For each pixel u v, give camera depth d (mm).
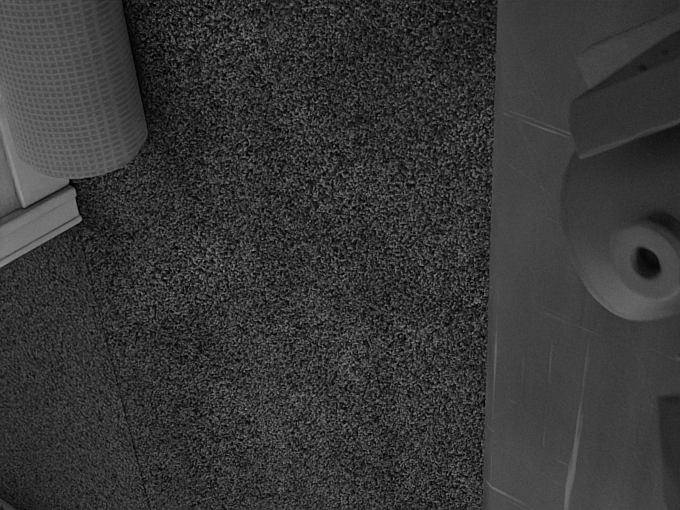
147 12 1424
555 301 249
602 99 145
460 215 1335
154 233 1694
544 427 275
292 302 1608
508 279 253
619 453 266
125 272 1798
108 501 2331
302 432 1785
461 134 1260
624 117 142
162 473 2128
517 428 280
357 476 1784
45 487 2471
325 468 1808
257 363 1744
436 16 1186
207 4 1356
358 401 1658
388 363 1567
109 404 2082
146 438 2085
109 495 2311
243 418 1865
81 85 1403
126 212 1700
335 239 1478
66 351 2055
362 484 1786
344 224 1454
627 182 150
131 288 1818
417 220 1385
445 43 1200
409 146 1314
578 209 156
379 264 1467
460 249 1368
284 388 1745
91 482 2323
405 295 1469
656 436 256
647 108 139
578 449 273
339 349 1618
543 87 218
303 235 1510
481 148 1258
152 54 1464
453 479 1643
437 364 1517
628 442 262
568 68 212
